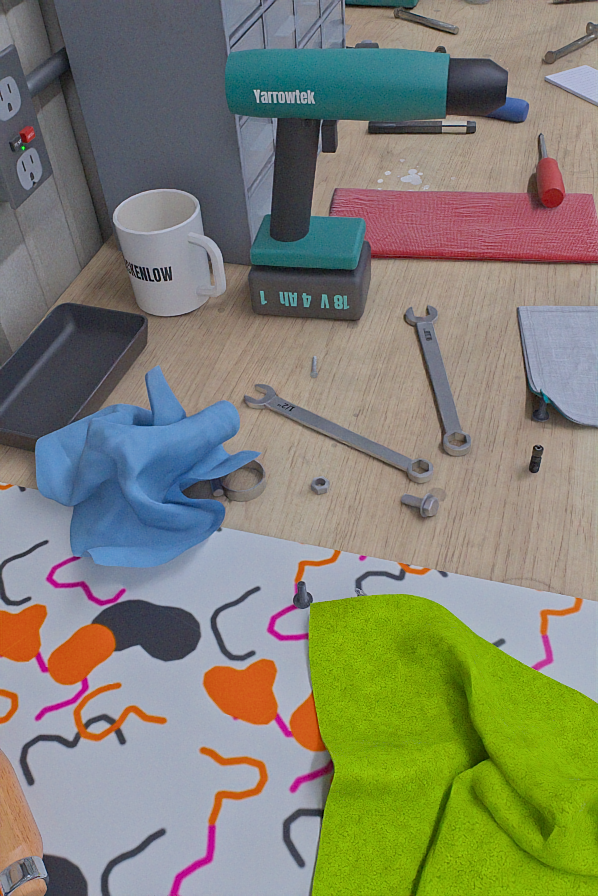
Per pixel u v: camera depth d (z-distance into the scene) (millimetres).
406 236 849
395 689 496
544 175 881
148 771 471
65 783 469
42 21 726
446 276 807
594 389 674
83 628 543
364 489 617
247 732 485
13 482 645
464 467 627
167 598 556
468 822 427
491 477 618
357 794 440
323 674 506
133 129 763
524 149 987
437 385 686
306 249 721
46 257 796
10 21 687
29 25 709
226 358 737
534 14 1319
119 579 569
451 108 616
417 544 578
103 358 744
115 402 704
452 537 581
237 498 614
